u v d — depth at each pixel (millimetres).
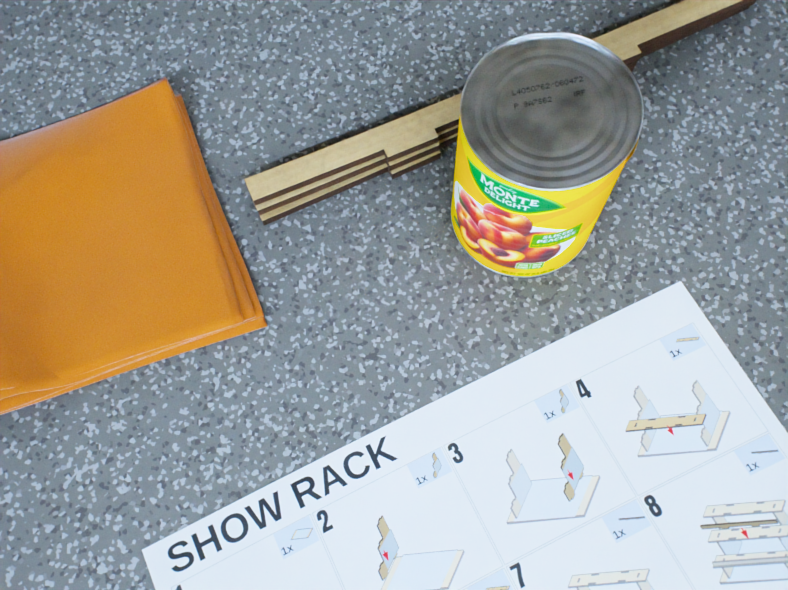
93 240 444
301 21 492
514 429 407
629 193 448
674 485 396
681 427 405
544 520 392
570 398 411
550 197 345
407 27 489
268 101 475
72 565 393
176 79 481
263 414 414
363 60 482
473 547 389
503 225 381
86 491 404
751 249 435
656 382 413
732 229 439
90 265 438
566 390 413
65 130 459
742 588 381
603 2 489
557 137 347
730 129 459
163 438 412
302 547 392
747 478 396
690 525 390
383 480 401
